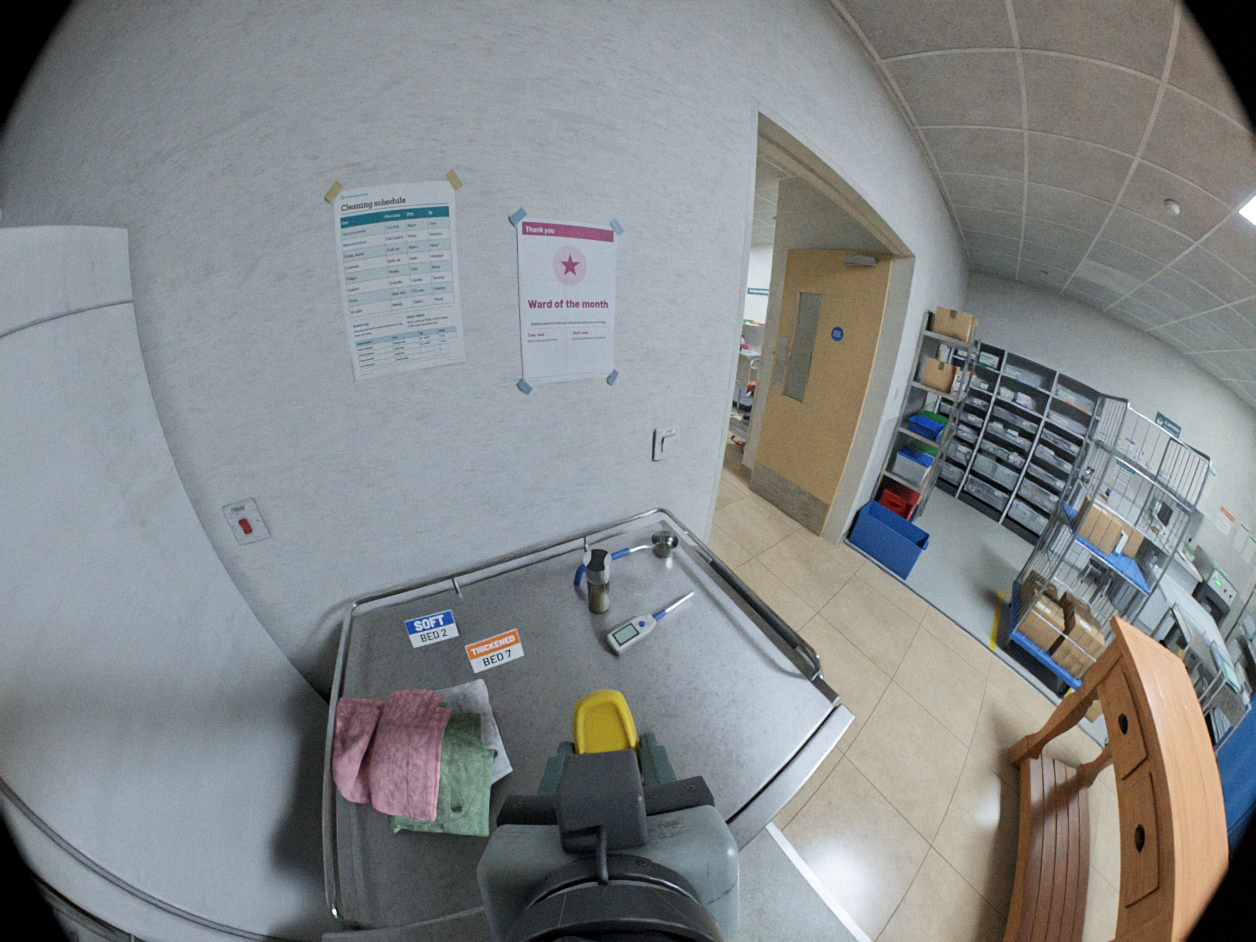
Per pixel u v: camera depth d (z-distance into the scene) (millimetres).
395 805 228
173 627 183
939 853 533
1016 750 677
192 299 210
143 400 166
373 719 315
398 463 530
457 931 136
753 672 463
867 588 1898
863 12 410
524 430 645
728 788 317
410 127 316
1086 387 1420
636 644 512
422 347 479
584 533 686
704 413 897
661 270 652
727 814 289
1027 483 2258
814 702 406
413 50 250
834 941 425
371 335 424
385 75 251
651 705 422
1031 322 1916
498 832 82
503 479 662
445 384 526
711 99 516
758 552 2266
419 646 464
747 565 2150
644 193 558
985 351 2537
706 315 763
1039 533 1994
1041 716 757
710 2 384
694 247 667
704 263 698
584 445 735
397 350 457
